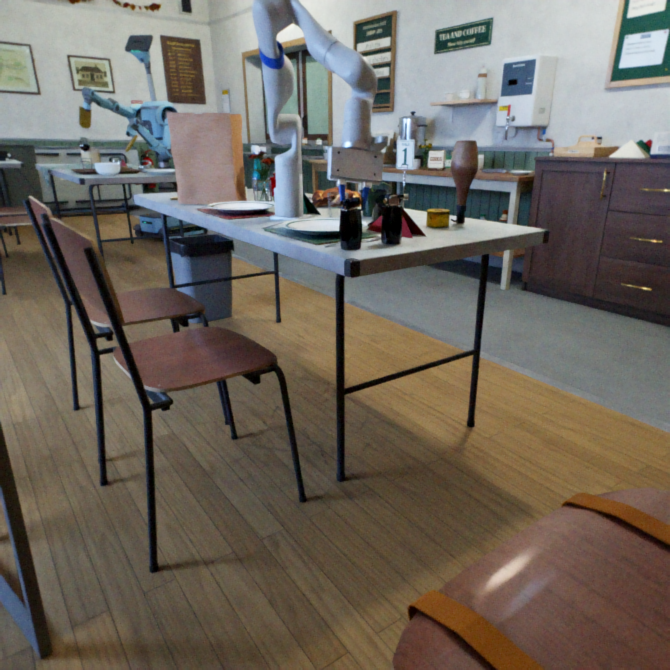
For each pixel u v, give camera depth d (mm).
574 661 393
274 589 1313
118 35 7335
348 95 5693
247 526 1520
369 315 3304
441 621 420
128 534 1496
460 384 2384
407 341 2884
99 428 1640
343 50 1362
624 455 1865
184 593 1305
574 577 464
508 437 1967
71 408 2180
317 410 2156
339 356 1569
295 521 1538
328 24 5736
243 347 1569
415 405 2197
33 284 3959
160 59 7690
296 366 2569
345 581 1335
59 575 1365
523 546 507
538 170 3532
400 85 5053
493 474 1753
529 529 535
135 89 7611
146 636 1199
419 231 1624
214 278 3125
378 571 1365
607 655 398
